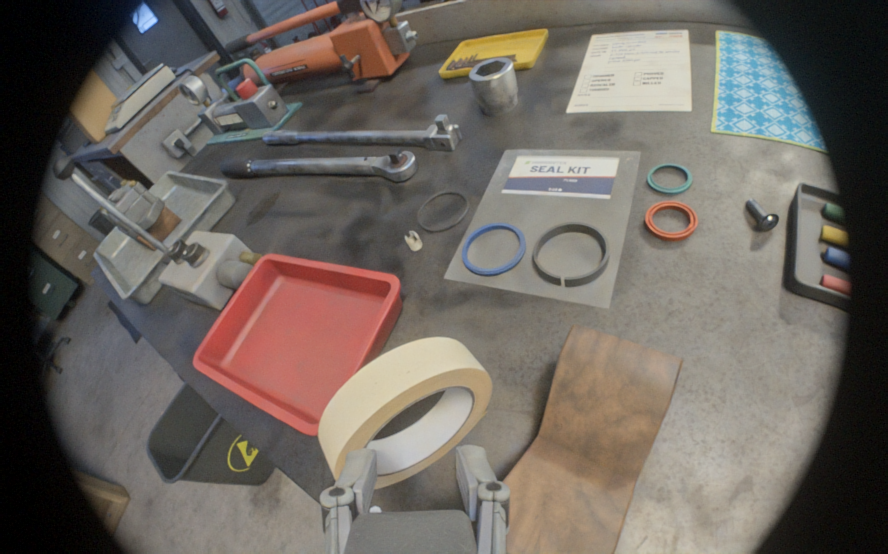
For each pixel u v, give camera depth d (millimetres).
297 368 344
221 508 1234
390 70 640
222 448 1032
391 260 386
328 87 771
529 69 515
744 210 274
